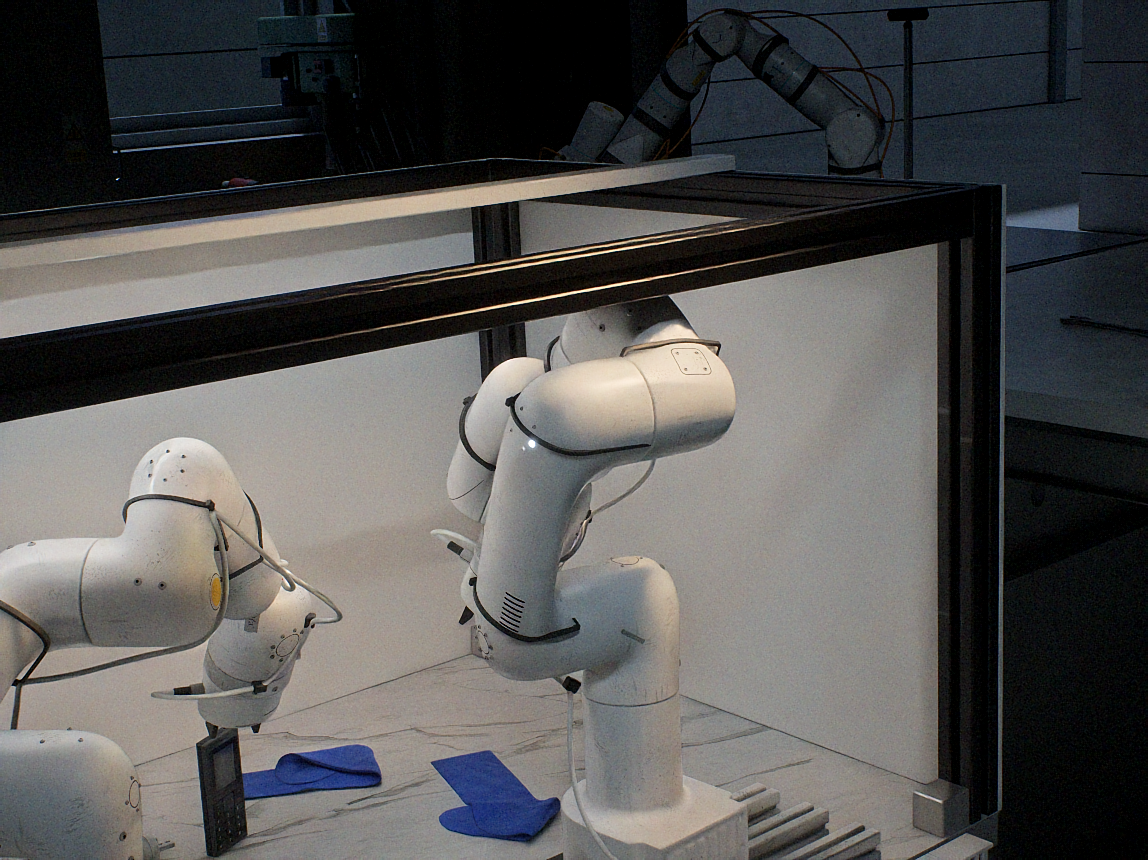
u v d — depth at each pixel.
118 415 1.820
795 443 1.803
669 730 1.453
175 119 6.527
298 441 1.964
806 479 1.801
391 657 2.090
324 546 2.007
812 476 1.794
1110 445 1.721
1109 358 1.837
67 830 1.118
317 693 2.029
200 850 1.692
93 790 1.123
